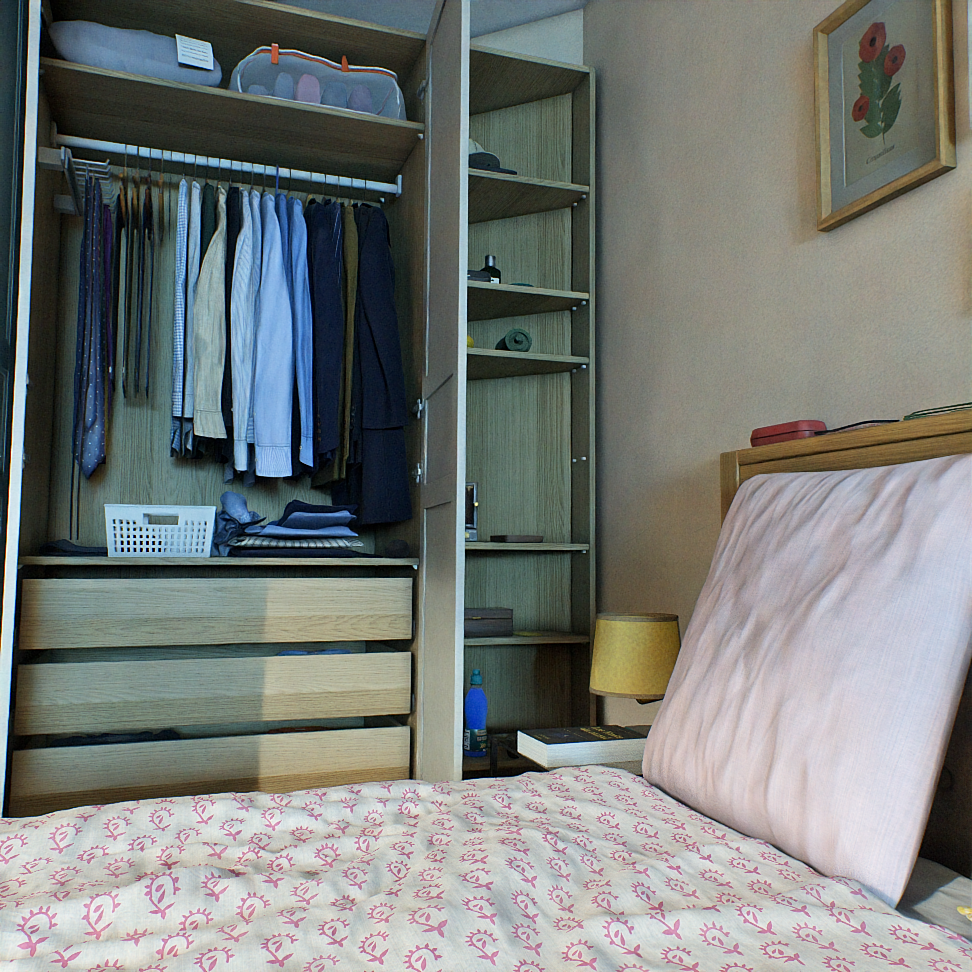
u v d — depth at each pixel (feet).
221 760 7.439
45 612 7.102
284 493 9.523
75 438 7.484
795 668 3.975
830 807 3.596
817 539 4.304
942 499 3.810
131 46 7.684
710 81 7.128
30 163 5.731
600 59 9.015
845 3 5.589
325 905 2.970
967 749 4.007
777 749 3.918
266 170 8.754
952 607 3.624
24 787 6.972
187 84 7.692
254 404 7.757
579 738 6.148
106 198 8.339
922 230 5.058
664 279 7.677
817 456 5.025
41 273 7.833
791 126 6.167
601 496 8.648
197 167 9.224
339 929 2.772
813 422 5.363
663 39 7.850
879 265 5.351
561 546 8.483
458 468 6.489
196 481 9.247
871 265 5.411
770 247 6.328
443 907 2.816
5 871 3.301
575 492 8.907
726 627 4.635
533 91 9.308
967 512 3.707
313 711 7.704
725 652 4.521
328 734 7.731
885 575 3.826
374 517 8.052
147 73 7.713
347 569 9.679
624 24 8.554
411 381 8.529
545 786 4.569
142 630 7.317
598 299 8.859
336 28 8.241
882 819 3.470
